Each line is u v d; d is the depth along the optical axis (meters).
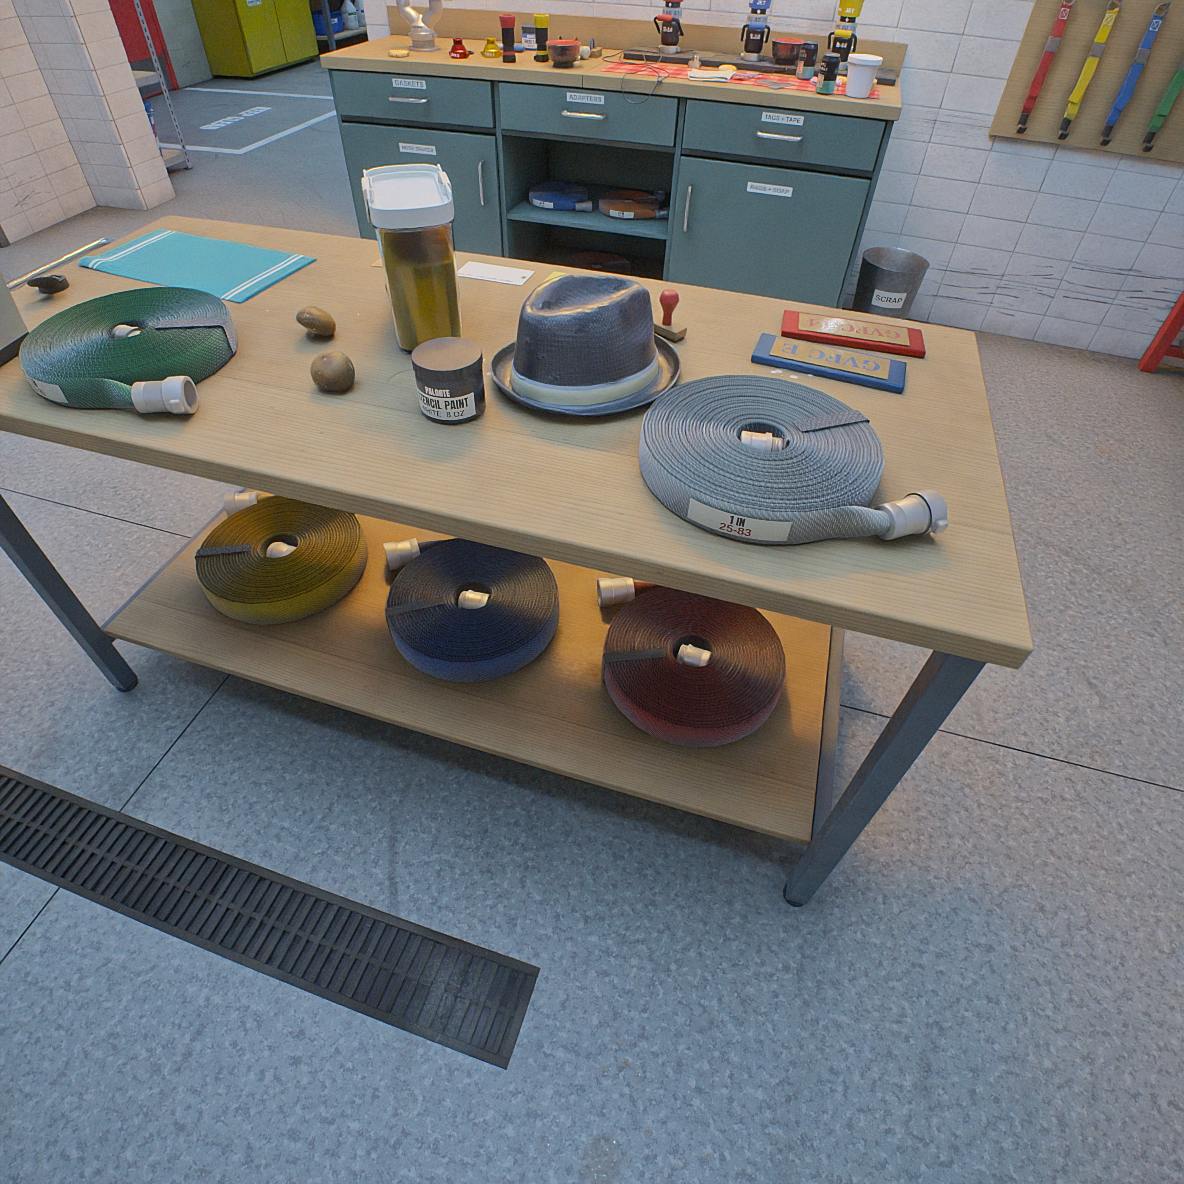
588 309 0.846
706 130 2.212
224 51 6.003
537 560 1.507
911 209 2.640
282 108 5.359
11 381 0.938
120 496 2.000
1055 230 2.537
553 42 2.263
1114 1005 1.134
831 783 1.245
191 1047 1.068
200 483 2.049
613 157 2.811
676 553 0.724
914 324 1.113
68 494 2.003
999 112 2.328
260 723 1.485
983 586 0.701
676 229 2.461
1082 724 1.529
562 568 1.580
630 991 1.146
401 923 1.212
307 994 1.128
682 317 1.104
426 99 2.373
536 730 1.285
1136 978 1.164
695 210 2.396
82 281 1.169
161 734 1.459
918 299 2.864
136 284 1.160
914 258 2.664
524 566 1.487
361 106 2.473
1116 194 2.398
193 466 0.836
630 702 1.257
